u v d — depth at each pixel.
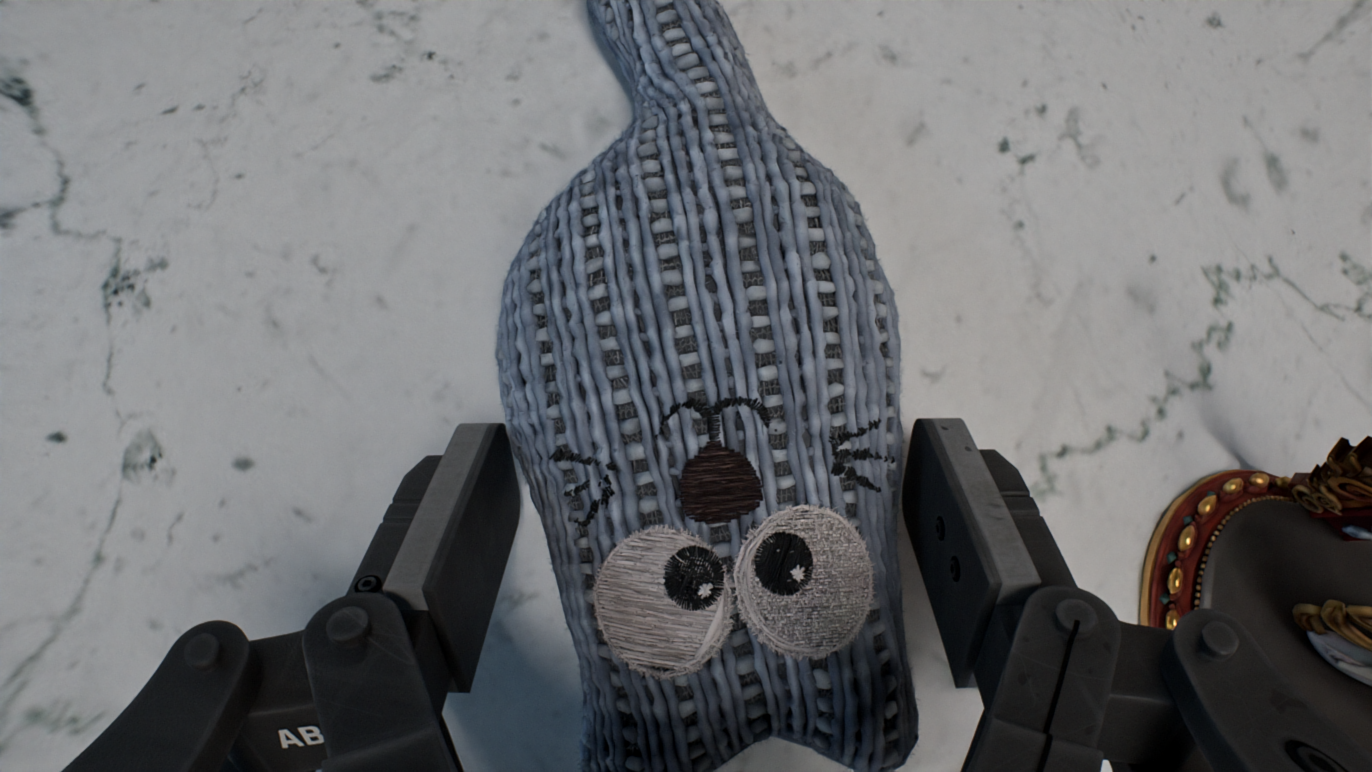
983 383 0.144
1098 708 0.072
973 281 0.148
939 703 0.133
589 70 0.151
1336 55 0.166
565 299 0.110
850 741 0.108
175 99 0.145
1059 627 0.081
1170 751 0.080
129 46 0.147
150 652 0.125
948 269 0.148
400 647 0.081
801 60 0.154
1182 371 0.147
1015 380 0.145
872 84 0.154
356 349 0.138
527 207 0.145
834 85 0.154
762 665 0.106
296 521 0.132
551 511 0.116
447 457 0.111
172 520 0.130
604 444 0.107
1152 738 0.080
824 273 0.114
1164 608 0.133
